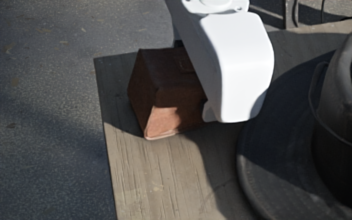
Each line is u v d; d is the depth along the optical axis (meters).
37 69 2.321
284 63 1.048
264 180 0.906
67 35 2.417
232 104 0.872
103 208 1.953
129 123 0.993
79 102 2.214
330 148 0.859
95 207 1.957
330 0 2.442
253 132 0.948
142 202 0.906
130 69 1.061
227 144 0.957
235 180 0.919
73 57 2.346
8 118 2.191
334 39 1.073
